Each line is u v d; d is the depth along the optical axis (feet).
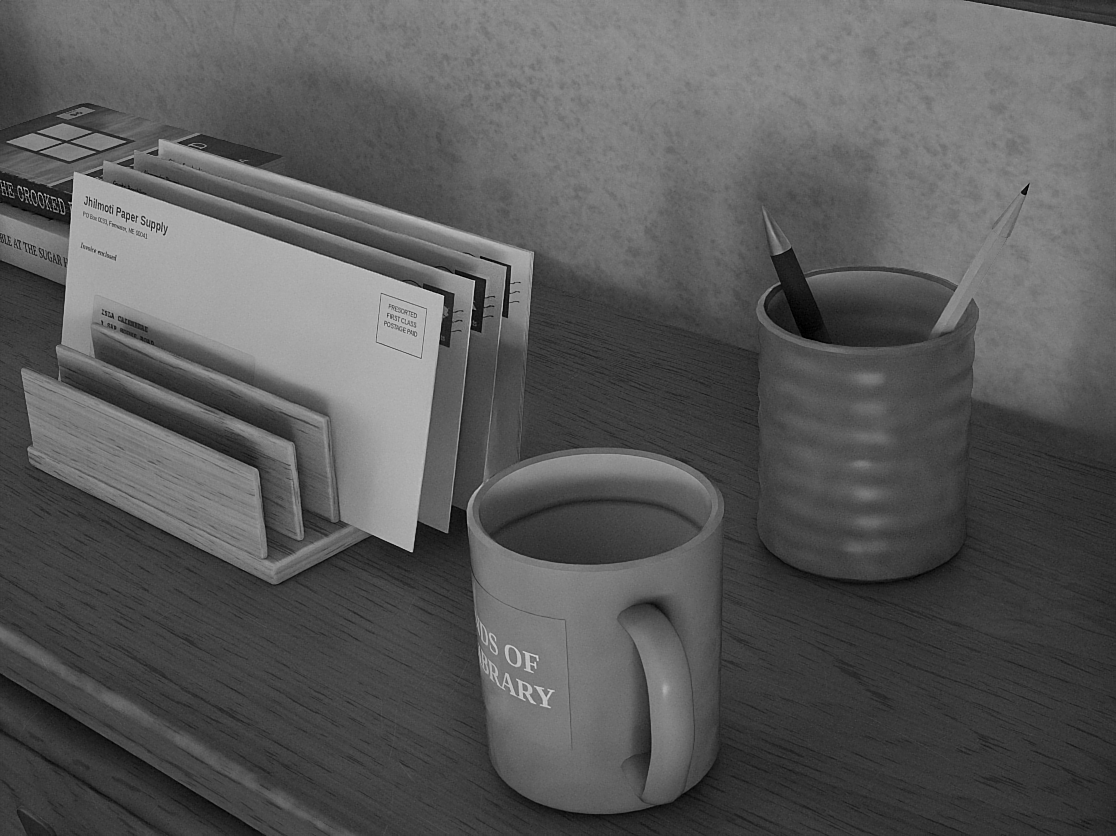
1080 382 3.077
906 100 3.114
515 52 3.645
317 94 4.059
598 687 2.185
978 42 2.993
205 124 4.345
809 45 3.202
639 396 3.217
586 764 2.232
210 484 2.760
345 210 2.985
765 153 3.337
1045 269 3.050
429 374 2.687
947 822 2.240
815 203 3.302
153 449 2.829
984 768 2.324
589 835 2.244
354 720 2.458
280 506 2.779
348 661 2.573
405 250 2.848
